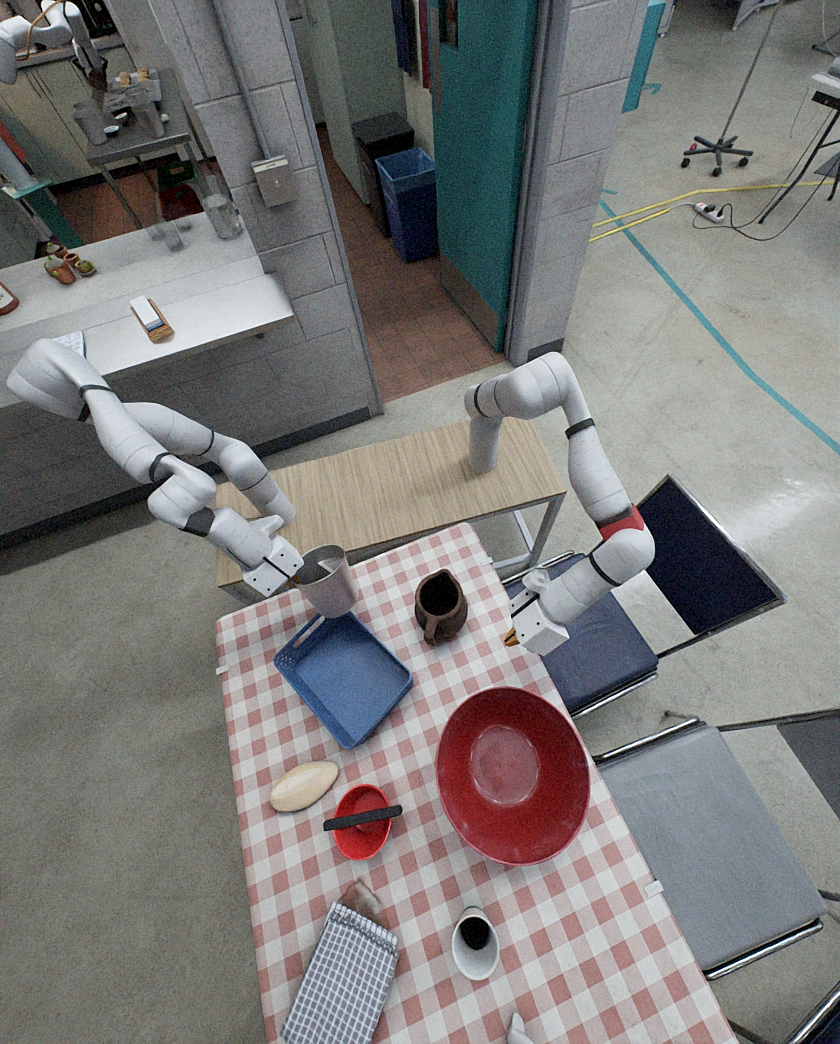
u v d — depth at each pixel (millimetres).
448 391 2449
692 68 4464
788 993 1183
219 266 1621
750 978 1203
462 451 1397
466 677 979
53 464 1884
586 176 1717
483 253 2227
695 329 2522
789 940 936
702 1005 696
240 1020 1252
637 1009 700
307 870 829
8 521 2046
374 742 929
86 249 1780
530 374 670
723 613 1025
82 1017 1285
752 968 1213
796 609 1686
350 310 1811
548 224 1828
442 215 2506
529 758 884
